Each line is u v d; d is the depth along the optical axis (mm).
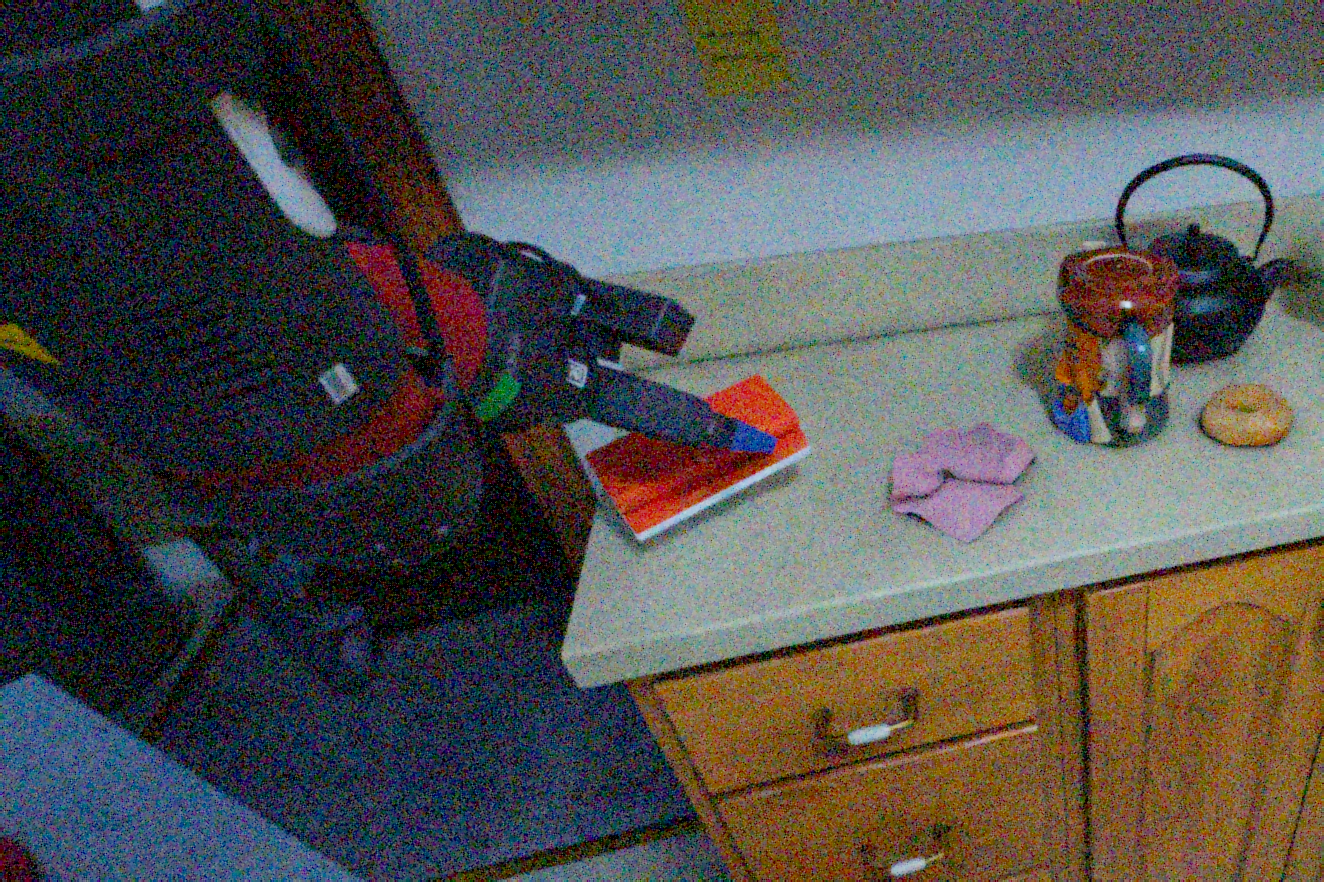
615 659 629
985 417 848
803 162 858
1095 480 768
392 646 1868
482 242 476
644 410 556
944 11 811
